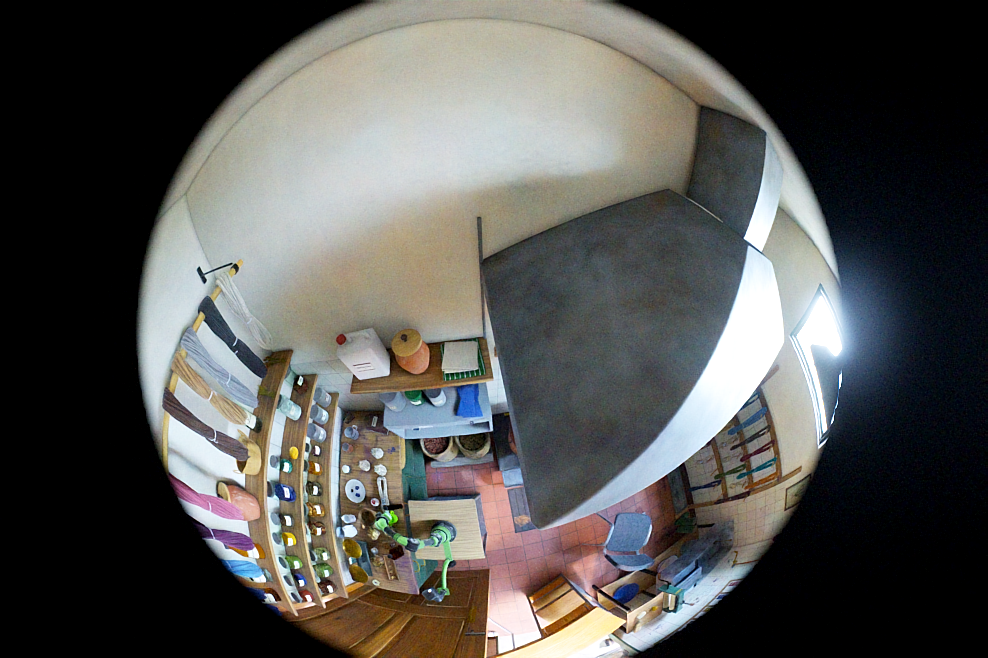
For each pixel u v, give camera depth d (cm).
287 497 51.2
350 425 152.1
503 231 66.8
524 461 34.2
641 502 156.3
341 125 28.6
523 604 88.4
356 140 34.2
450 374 92.0
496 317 55.9
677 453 27.1
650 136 37.1
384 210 53.6
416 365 84.9
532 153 46.9
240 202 27.3
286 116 15.9
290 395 98.2
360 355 77.5
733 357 27.2
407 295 80.8
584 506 25.3
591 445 30.4
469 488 191.0
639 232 48.8
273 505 45.3
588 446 30.6
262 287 57.2
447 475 200.0
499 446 183.9
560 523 25.4
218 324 30.0
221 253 34.4
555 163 49.5
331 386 126.5
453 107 33.7
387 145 38.5
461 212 59.6
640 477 26.2
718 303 28.4
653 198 53.3
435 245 66.9
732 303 26.0
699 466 137.2
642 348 34.5
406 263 70.0
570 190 56.8
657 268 40.8
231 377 35.2
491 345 114.8
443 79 26.0
